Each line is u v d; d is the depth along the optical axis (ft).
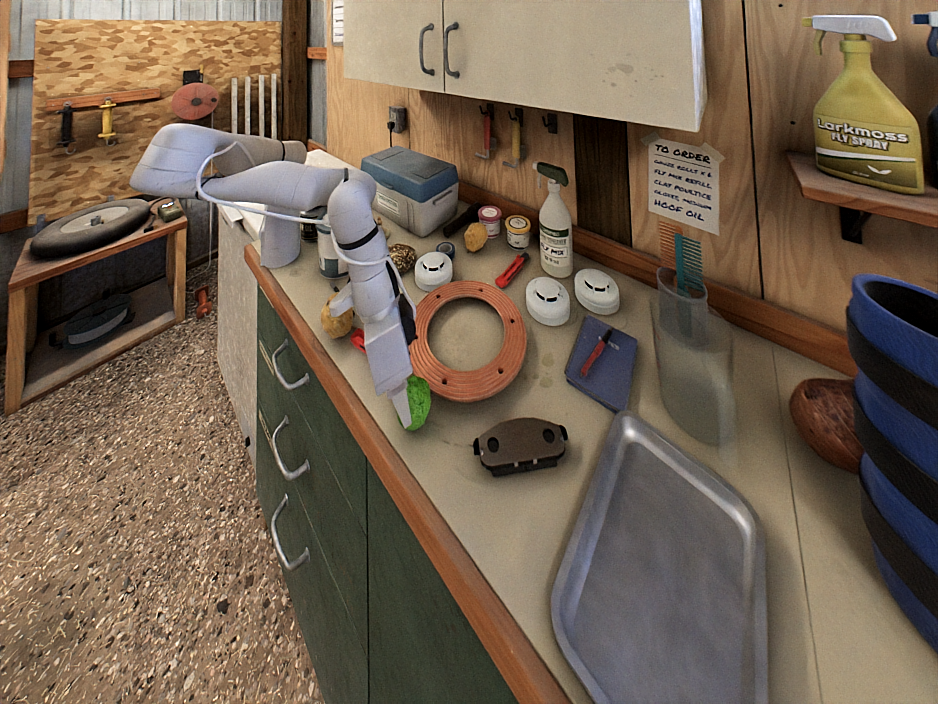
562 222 2.655
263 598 2.705
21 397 4.167
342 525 1.978
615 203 2.757
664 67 1.656
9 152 5.084
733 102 2.253
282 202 1.682
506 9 2.322
